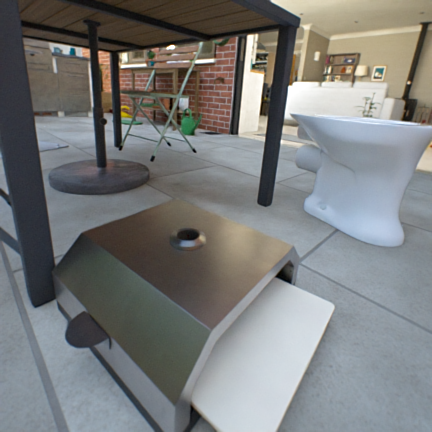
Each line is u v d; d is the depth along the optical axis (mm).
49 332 476
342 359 465
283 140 3077
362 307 589
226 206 1086
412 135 736
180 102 3413
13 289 571
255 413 330
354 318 557
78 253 499
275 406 338
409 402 403
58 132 2549
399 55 6674
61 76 3739
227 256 483
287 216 1032
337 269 719
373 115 3822
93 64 1138
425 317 573
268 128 1026
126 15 903
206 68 3313
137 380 348
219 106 3264
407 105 6599
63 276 481
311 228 946
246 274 437
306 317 485
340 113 4141
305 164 1099
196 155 1981
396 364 462
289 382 369
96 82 1163
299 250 799
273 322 472
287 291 553
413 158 790
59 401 373
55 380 399
